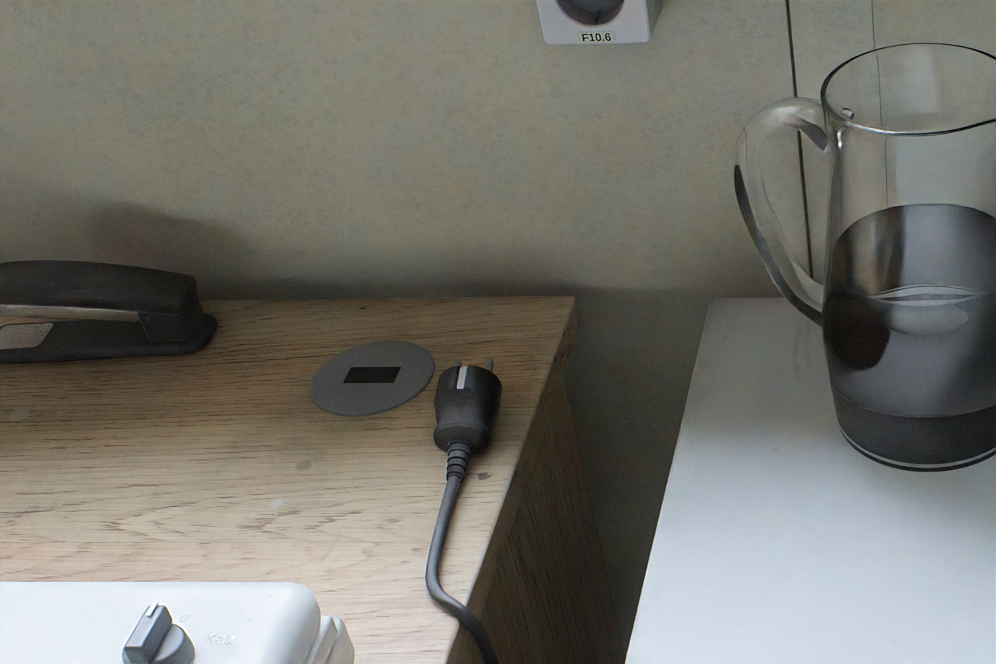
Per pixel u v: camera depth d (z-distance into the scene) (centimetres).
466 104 94.7
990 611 76.1
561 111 94.6
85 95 95.7
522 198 98.7
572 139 95.8
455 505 84.4
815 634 75.4
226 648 66.4
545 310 99.2
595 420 110.2
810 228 99.0
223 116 96.1
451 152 96.9
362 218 100.3
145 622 64.7
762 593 77.9
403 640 76.5
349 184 98.8
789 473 85.2
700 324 104.3
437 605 78.4
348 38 92.3
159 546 83.0
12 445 90.8
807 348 94.4
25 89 95.6
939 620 75.8
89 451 89.9
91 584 70.3
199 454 89.2
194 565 81.7
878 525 81.4
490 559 82.4
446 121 95.5
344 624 73.3
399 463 87.6
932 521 81.5
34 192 100.4
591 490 114.5
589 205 98.8
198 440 90.2
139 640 63.9
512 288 103.2
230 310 101.1
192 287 96.4
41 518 85.4
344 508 84.7
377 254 102.1
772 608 77.0
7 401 94.3
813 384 91.5
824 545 80.4
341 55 93.0
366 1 90.7
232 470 87.9
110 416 92.5
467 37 91.8
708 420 89.3
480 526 83.0
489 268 102.3
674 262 101.2
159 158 98.3
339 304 101.0
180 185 99.5
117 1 91.6
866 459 85.8
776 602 77.3
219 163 98.3
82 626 67.9
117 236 102.2
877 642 74.8
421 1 90.5
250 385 94.3
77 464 89.0
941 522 81.4
